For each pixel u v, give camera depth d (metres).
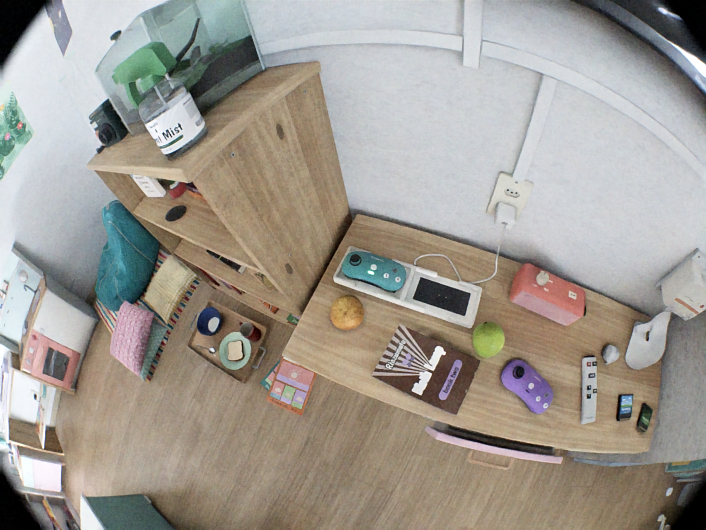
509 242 0.569
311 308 0.589
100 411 0.909
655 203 0.241
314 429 0.877
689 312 0.238
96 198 1.226
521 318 0.508
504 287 0.551
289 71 0.338
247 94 0.309
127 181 0.628
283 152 0.382
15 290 0.573
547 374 0.435
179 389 0.991
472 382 0.463
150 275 1.313
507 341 0.490
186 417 0.919
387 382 0.470
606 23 0.094
